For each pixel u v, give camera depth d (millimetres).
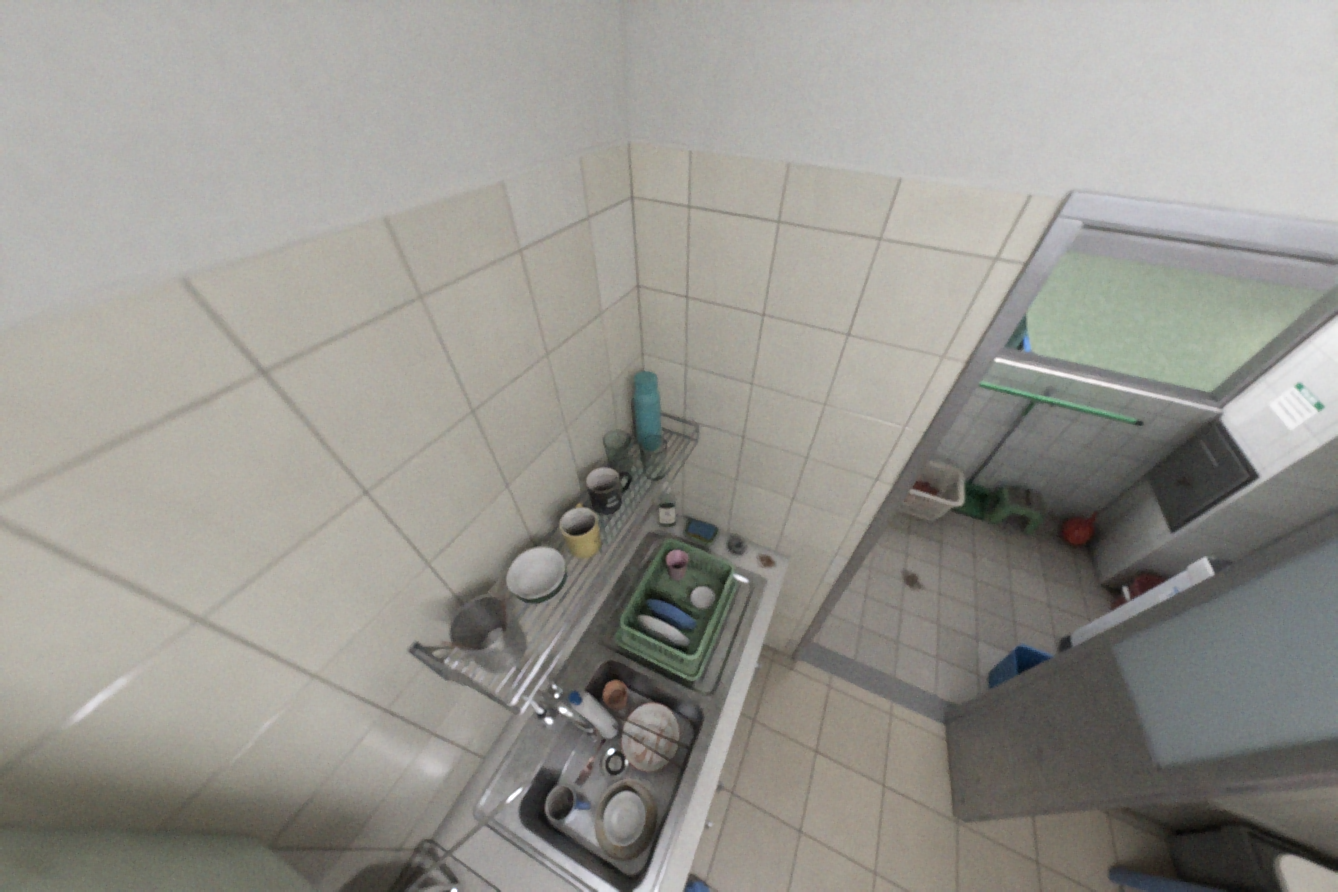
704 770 1116
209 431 409
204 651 464
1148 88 548
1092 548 2673
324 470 518
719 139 784
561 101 668
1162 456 2359
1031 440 2603
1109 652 1225
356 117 436
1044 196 654
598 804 1191
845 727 1958
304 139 405
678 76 746
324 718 631
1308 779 774
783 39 659
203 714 483
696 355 1139
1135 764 1071
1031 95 593
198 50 331
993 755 1608
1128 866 1656
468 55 517
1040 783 1357
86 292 319
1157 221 616
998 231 706
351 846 771
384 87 450
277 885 507
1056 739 1339
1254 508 1897
